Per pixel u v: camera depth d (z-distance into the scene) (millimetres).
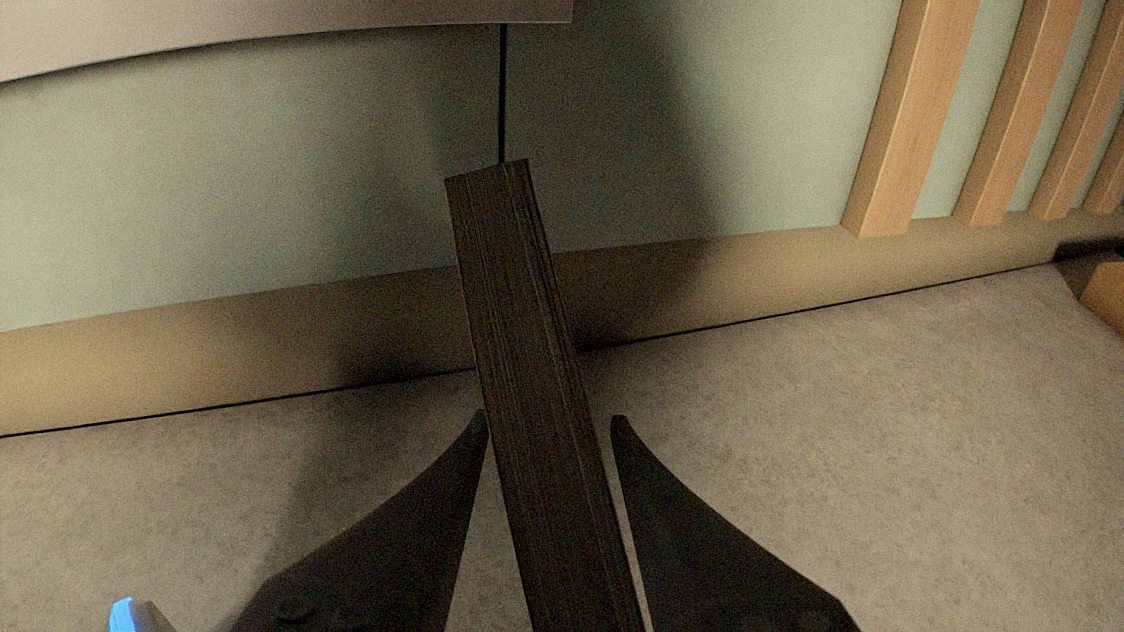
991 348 467
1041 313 527
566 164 322
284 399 373
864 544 297
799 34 316
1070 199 497
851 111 363
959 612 255
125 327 307
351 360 379
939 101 352
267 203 278
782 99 341
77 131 220
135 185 246
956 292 551
